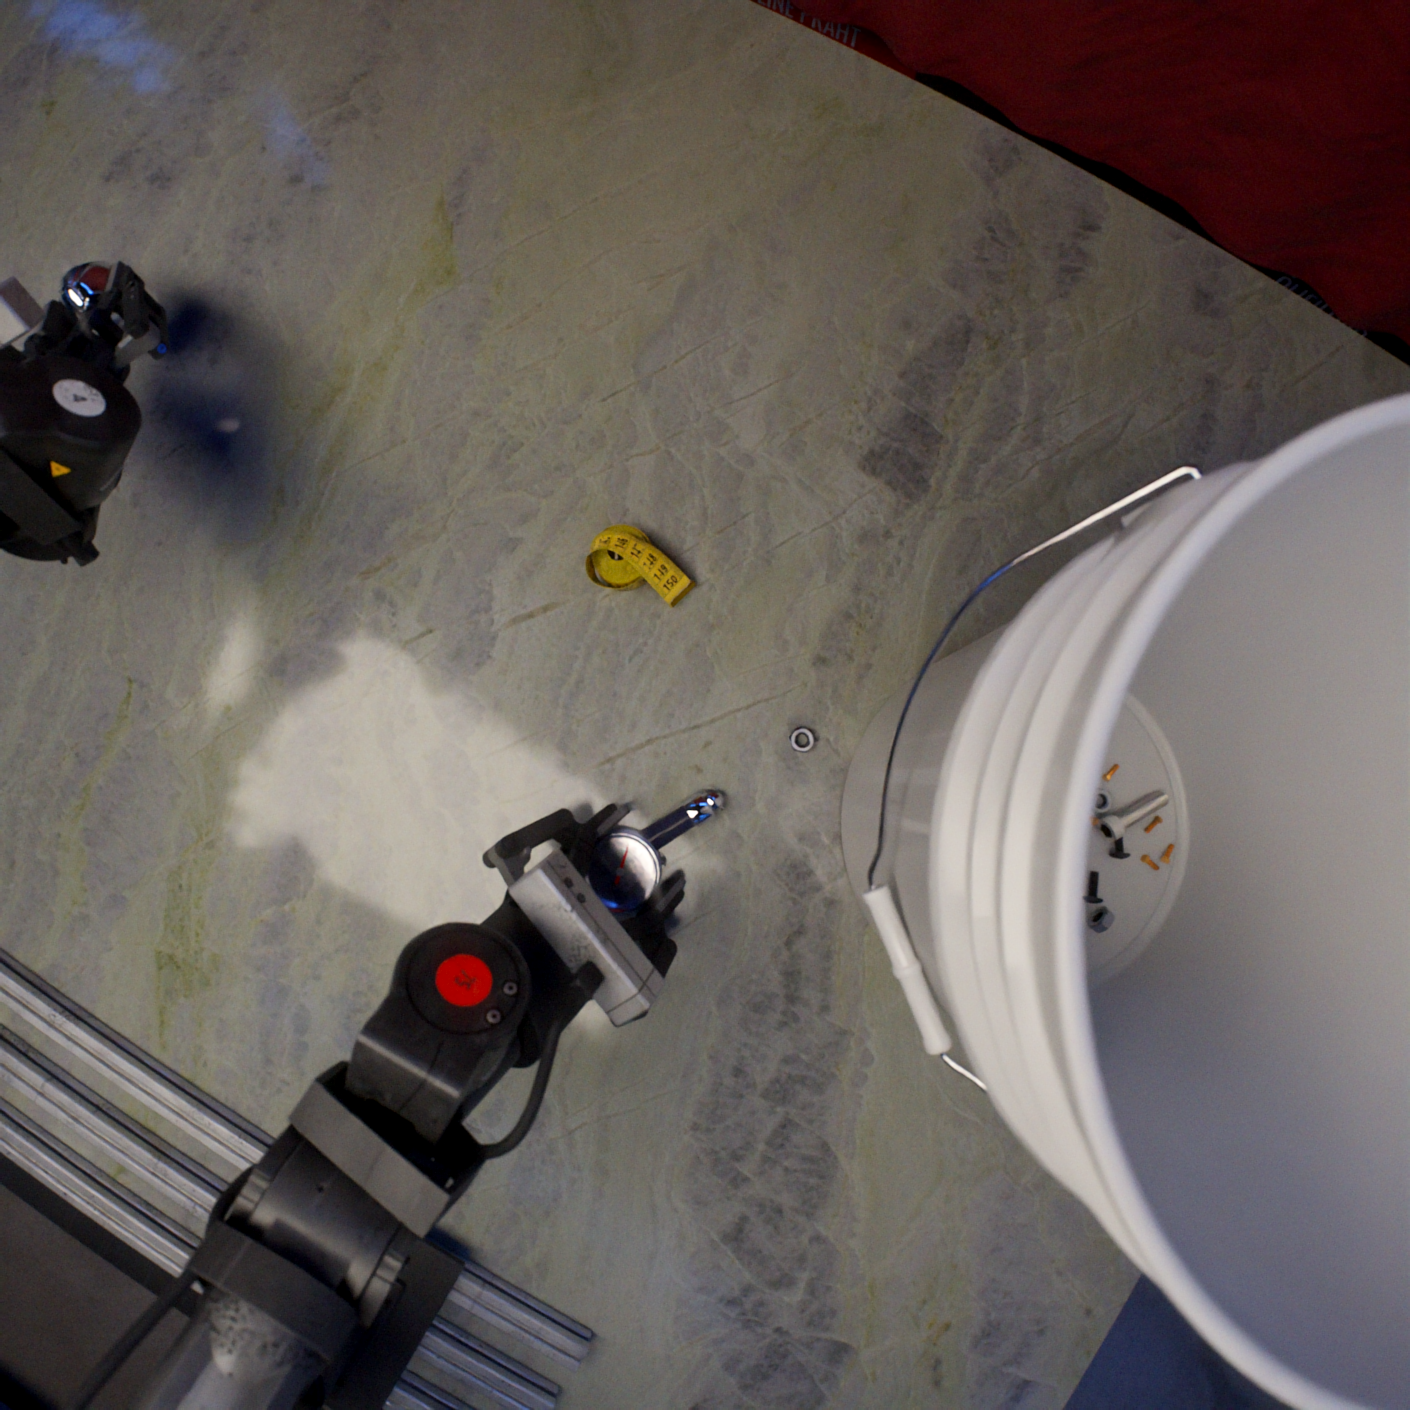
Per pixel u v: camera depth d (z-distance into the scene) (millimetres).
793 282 588
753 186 595
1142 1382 1270
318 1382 414
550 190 594
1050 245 593
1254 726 466
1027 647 282
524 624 564
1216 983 464
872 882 374
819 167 597
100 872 546
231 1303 258
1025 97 576
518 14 608
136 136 597
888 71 605
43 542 381
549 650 562
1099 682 194
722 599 566
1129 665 192
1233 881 498
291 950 543
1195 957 495
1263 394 584
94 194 593
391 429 576
